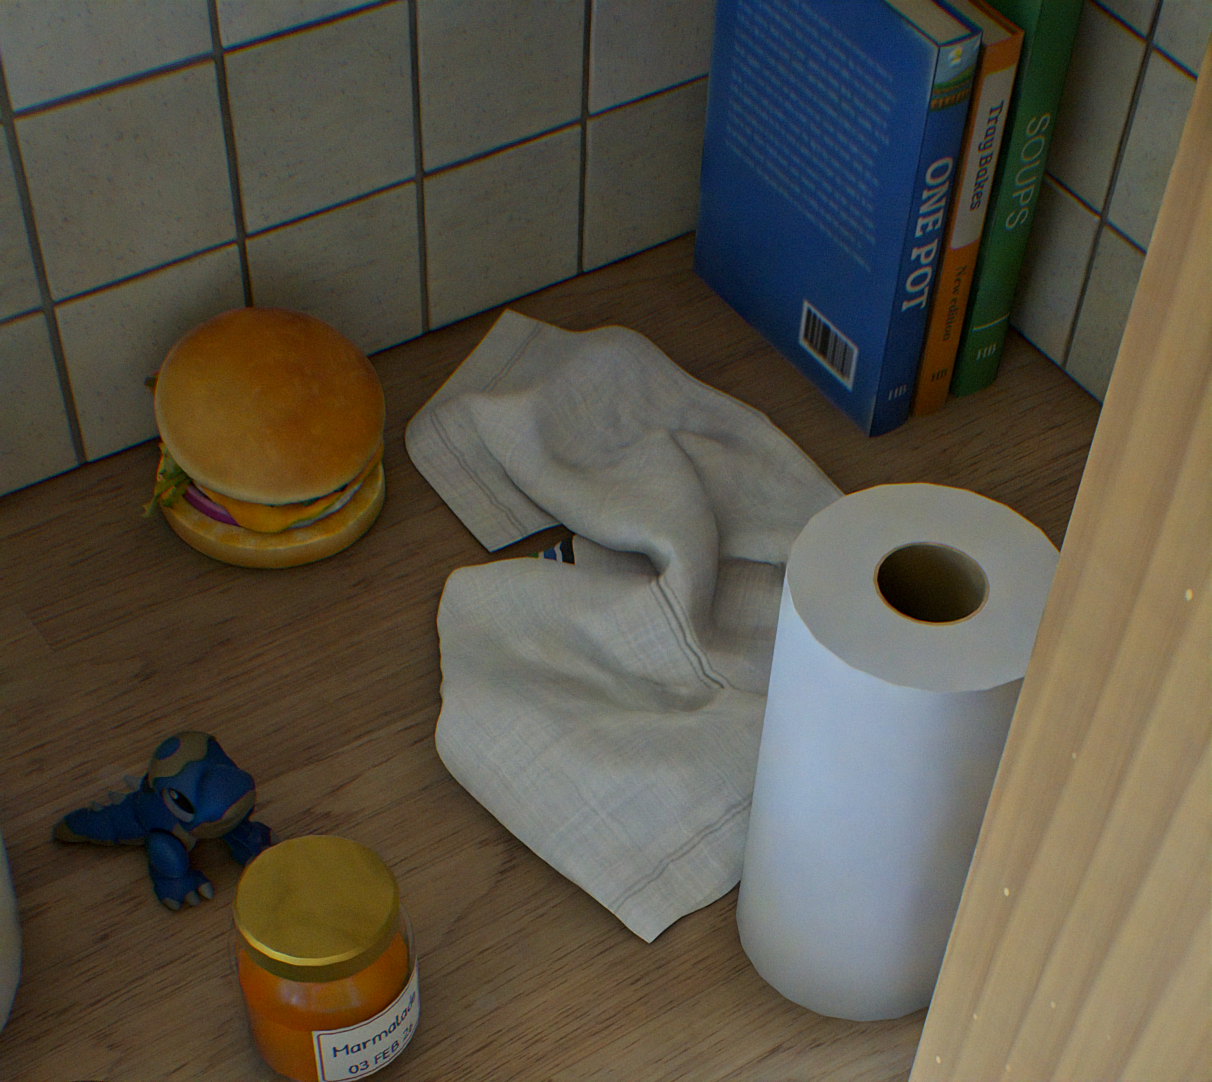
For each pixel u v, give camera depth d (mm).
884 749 826
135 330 1098
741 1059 961
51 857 994
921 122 1049
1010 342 1267
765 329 1244
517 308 1248
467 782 1024
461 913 995
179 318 1109
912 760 829
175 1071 934
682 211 1280
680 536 1060
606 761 1006
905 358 1172
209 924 980
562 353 1216
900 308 1138
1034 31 1050
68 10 955
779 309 1223
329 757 1043
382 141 1109
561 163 1195
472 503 1149
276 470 1055
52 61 967
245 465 1053
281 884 874
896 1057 968
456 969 977
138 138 1020
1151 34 1086
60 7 951
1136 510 470
